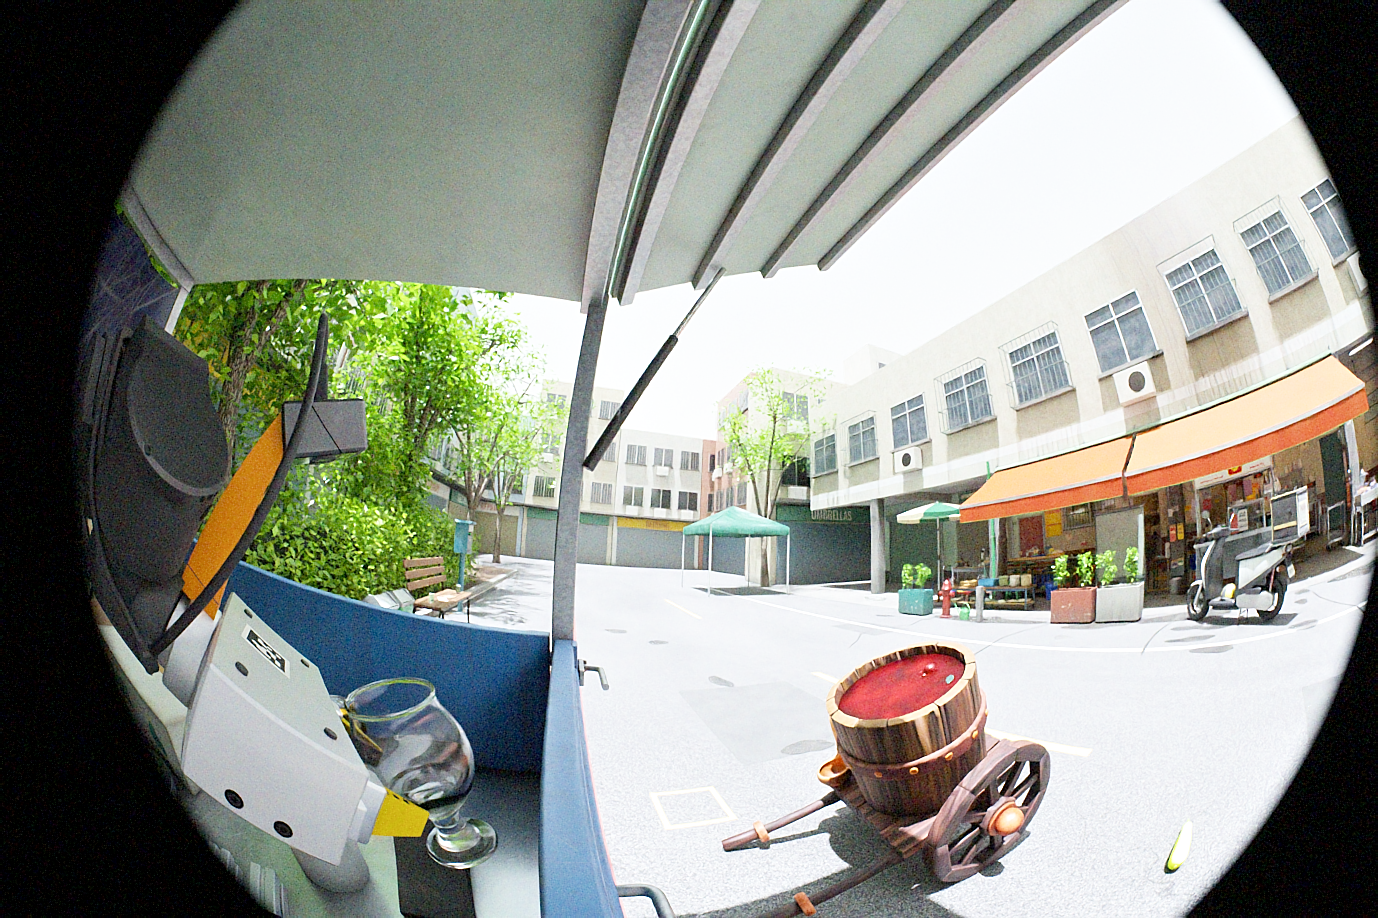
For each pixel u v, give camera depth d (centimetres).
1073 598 417.2
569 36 31.1
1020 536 1064.6
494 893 22.4
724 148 59.2
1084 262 601.7
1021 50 39.3
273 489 7.0
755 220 86.4
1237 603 146.2
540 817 16.3
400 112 34.2
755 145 60.8
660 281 97.4
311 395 9.3
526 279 82.4
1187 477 308.2
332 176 39.6
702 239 86.3
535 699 63.3
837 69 43.3
